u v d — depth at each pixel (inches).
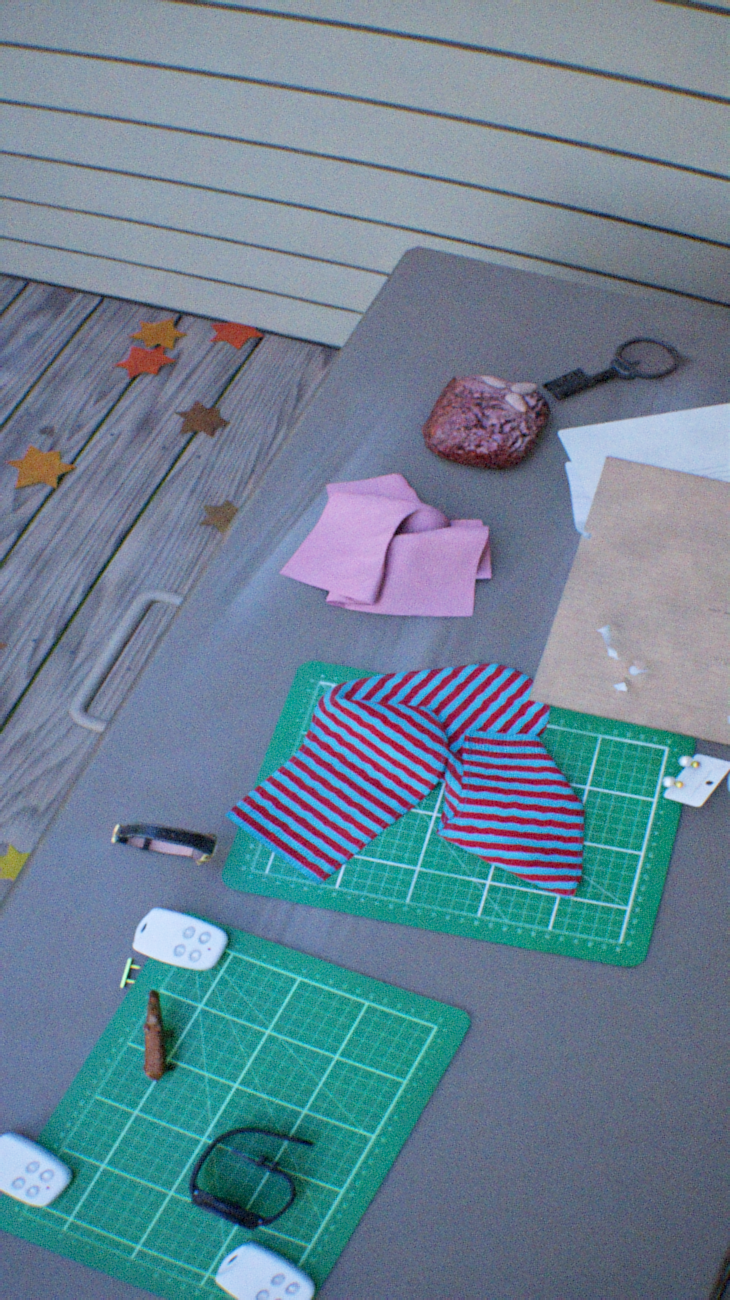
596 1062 28.80
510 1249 26.65
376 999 29.49
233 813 31.68
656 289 52.98
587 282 54.20
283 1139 27.61
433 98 45.05
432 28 41.18
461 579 34.66
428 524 34.28
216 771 32.40
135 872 31.10
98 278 67.89
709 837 31.50
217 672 33.73
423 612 34.46
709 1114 28.13
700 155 43.51
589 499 36.29
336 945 30.24
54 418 65.60
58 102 52.12
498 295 40.17
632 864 31.06
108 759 32.55
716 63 38.60
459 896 30.70
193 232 60.19
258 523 35.95
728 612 34.39
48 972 29.85
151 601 35.51
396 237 55.42
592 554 35.25
